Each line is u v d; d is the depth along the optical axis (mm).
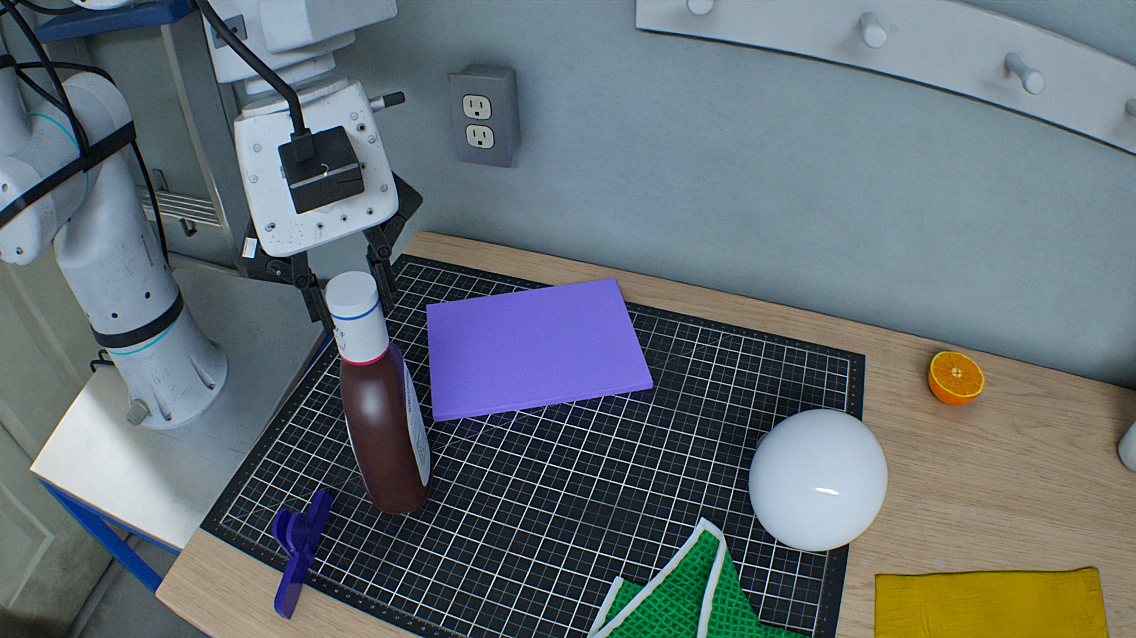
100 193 563
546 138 777
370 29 746
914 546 553
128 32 869
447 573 558
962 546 546
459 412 678
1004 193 606
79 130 471
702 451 648
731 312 792
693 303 805
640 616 518
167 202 1009
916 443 640
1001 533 549
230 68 354
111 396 767
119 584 1362
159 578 917
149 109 978
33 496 1132
